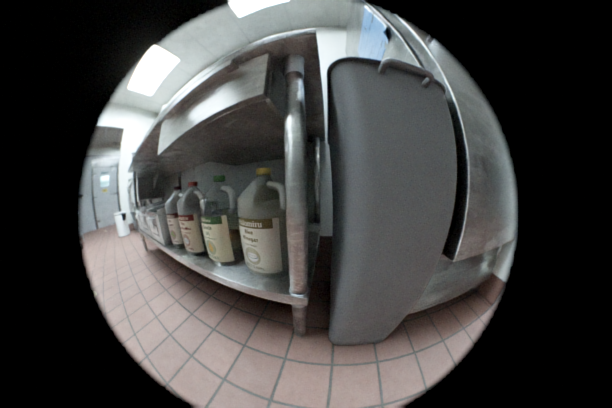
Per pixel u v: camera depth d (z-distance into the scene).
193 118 0.200
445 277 0.191
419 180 0.136
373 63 0.097
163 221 0.421
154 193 1.036
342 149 0.201
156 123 0.225
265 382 0.139
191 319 0.296
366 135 0.144
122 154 0.720
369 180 0.159
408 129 0.122
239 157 0.607
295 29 0.496
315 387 0.127
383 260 0.177
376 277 0.186
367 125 0.139
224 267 0.351
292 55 0.146
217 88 0.172
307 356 0.238
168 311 0.274
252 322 0.372
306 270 0.256
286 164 0.214
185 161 0.829
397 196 0.152
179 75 0.686
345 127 0.165
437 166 0.120
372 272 0.186
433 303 0.206
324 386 0.127
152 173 0.839
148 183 0.920
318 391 0.113
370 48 0.228
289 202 0.222
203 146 0.350
